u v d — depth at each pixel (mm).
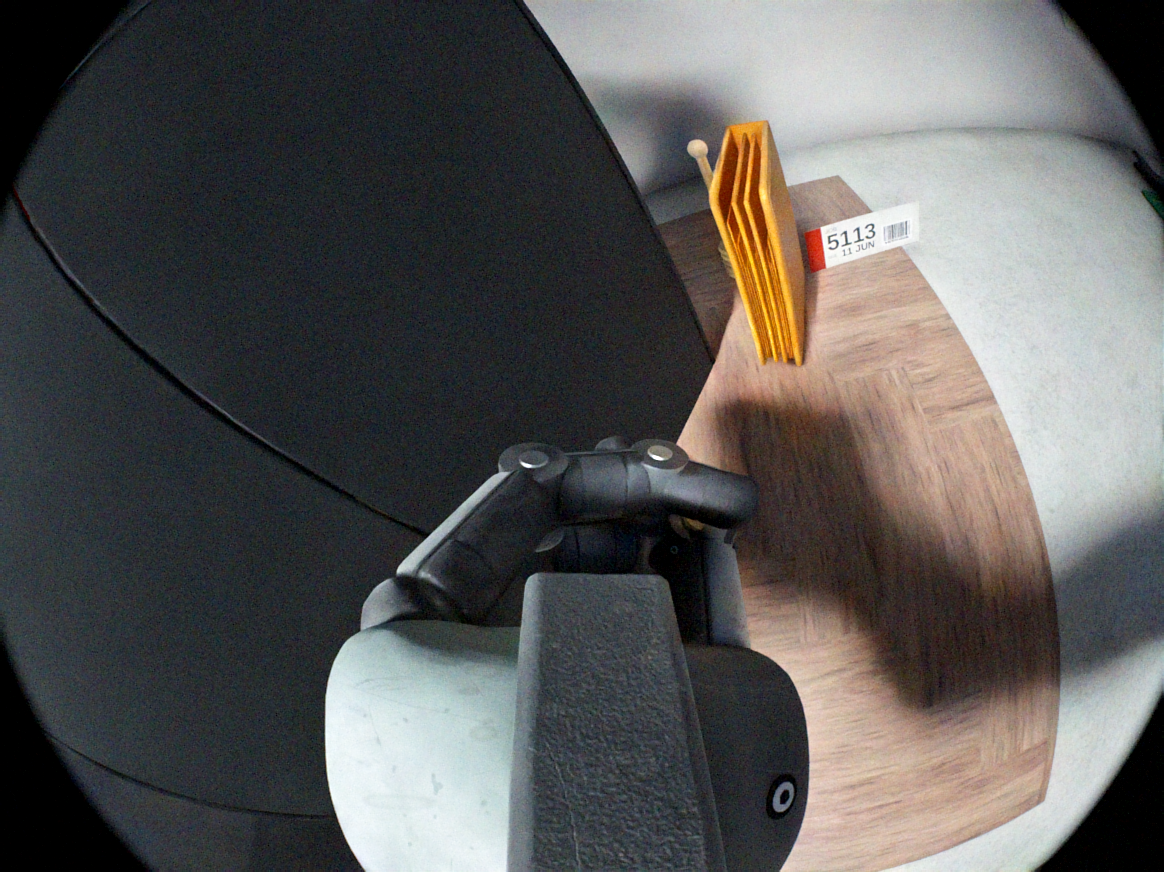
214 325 67
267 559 87
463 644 52
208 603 72
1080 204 134
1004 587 112
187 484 67
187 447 66
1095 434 102
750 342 255
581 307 159
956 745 87
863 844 81
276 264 75
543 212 133
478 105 102
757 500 104
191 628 66
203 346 66
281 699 90
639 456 110
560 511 103
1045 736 54
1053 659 75
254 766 76
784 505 194
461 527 78
